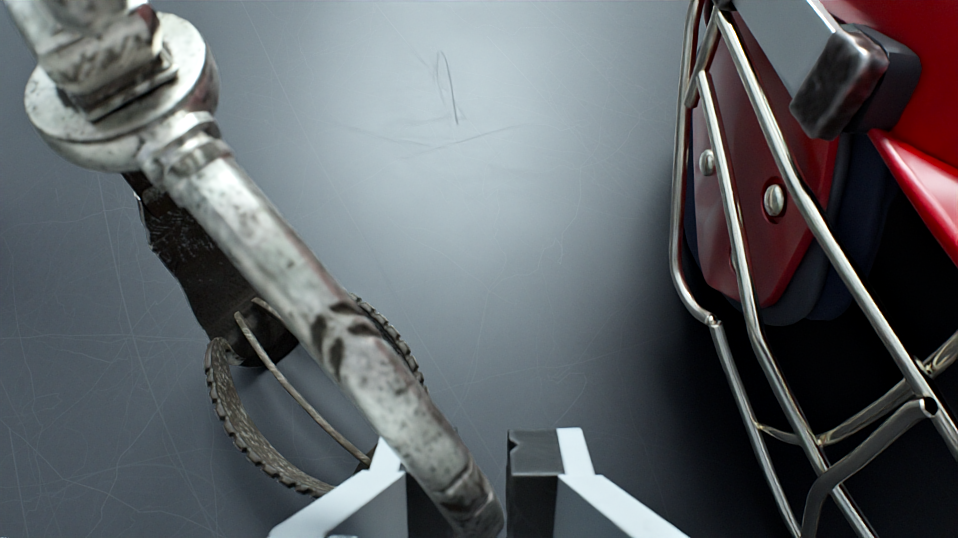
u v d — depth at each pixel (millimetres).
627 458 197
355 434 194
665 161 263
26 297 207
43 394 191
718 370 215
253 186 60
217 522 177
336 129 257
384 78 274
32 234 220
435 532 97
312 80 271
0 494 173
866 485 197
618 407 206
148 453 185
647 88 285
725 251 178
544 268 231
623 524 80
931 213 95
